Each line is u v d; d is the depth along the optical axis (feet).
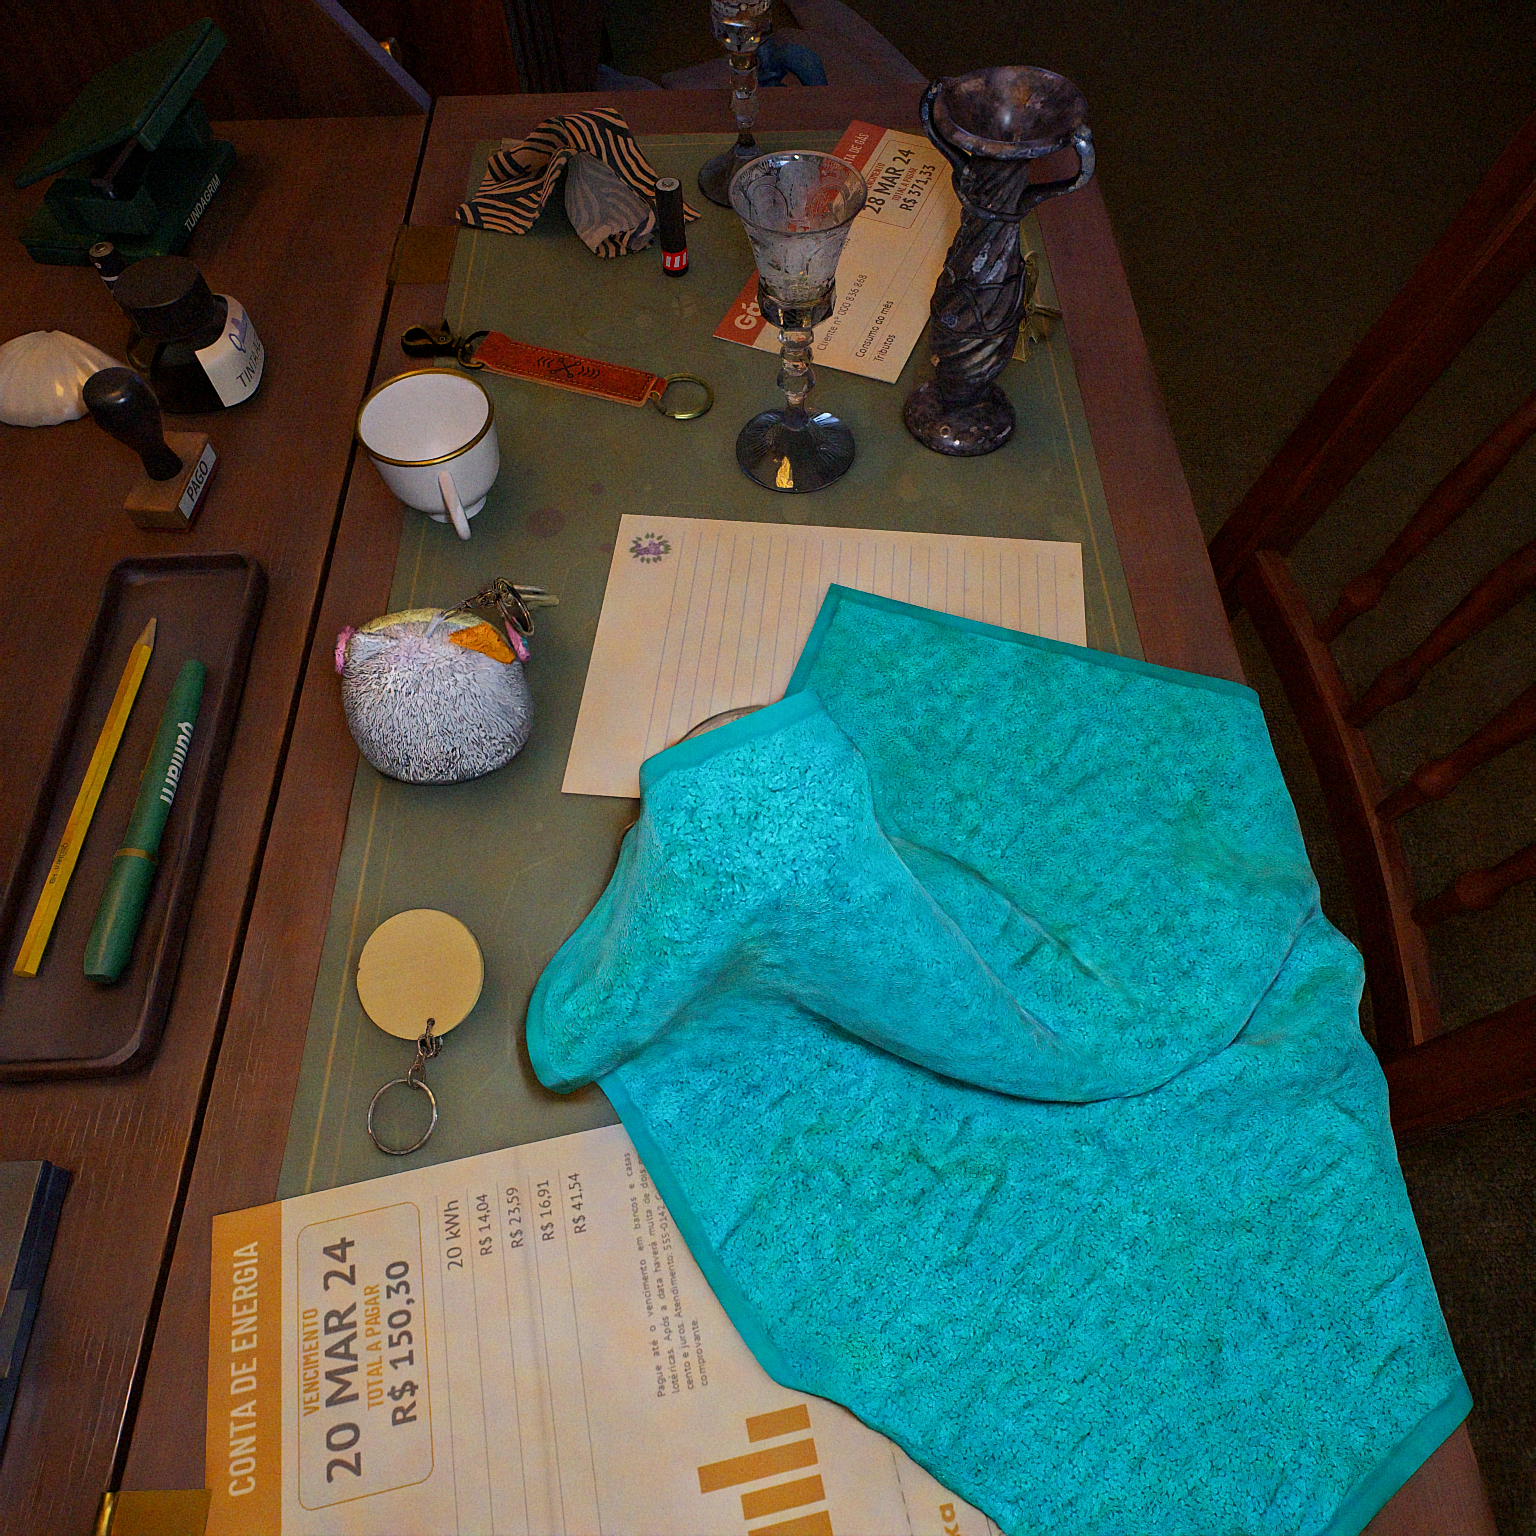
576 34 5.043
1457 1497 1.035
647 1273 1.135
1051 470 1.710
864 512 1.672
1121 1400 1.059
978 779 1.419
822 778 0.914
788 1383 1.073
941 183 2.083
